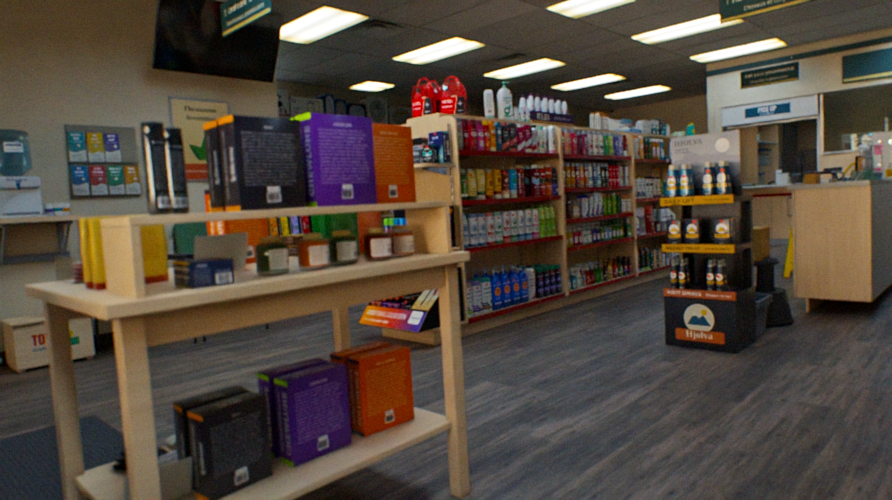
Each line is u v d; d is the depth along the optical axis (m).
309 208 1.408
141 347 1.148
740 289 3.339
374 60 7.785
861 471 1.838
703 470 1.905
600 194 5.291
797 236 4.158
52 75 4.120
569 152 4.922
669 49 8.123
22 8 3.993
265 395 1.494
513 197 4.386
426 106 4.125
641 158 5.879
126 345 1.129
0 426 2.730
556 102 5.115
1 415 2.891
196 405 1.454
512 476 1.940
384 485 1.929
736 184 3.281
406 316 3.818
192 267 1.238
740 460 1.959
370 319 4.025
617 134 5.570
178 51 4.503
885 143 5.895
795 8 6.570
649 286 5.692
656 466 1.952
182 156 1.291
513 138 4.372
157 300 1.141
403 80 9.121
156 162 1.193
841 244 3.980
